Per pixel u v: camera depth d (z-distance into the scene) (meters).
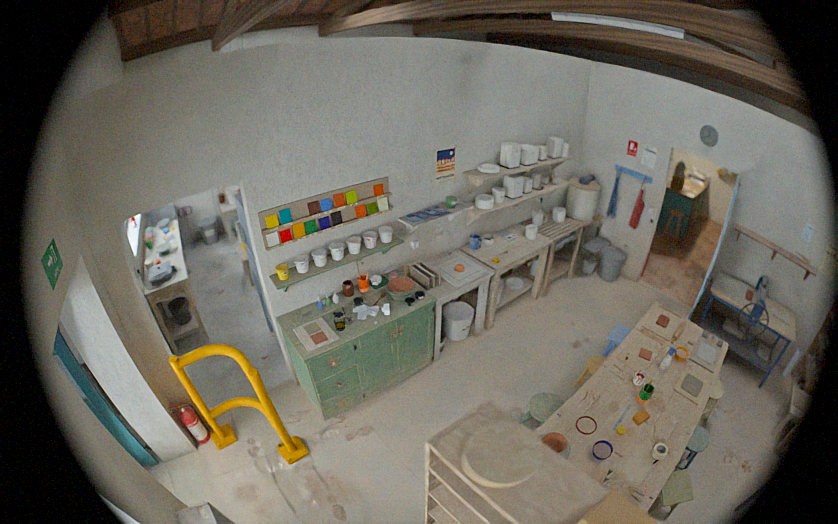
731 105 2.934
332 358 2.678
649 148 4.110
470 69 3.102
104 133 1.451
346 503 2.305
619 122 4.330
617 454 1.897
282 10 4.608
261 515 2.081
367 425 2.999
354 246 2.949
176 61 4.220
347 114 2.575
